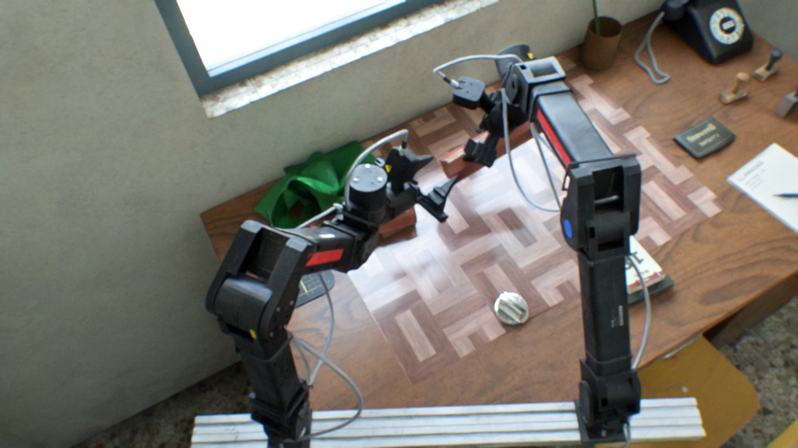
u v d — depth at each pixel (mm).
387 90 1301
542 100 851
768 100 1371
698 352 1353
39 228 1108
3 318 1232
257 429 986
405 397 1034
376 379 1054
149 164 1126
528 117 987
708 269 1141
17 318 1252
